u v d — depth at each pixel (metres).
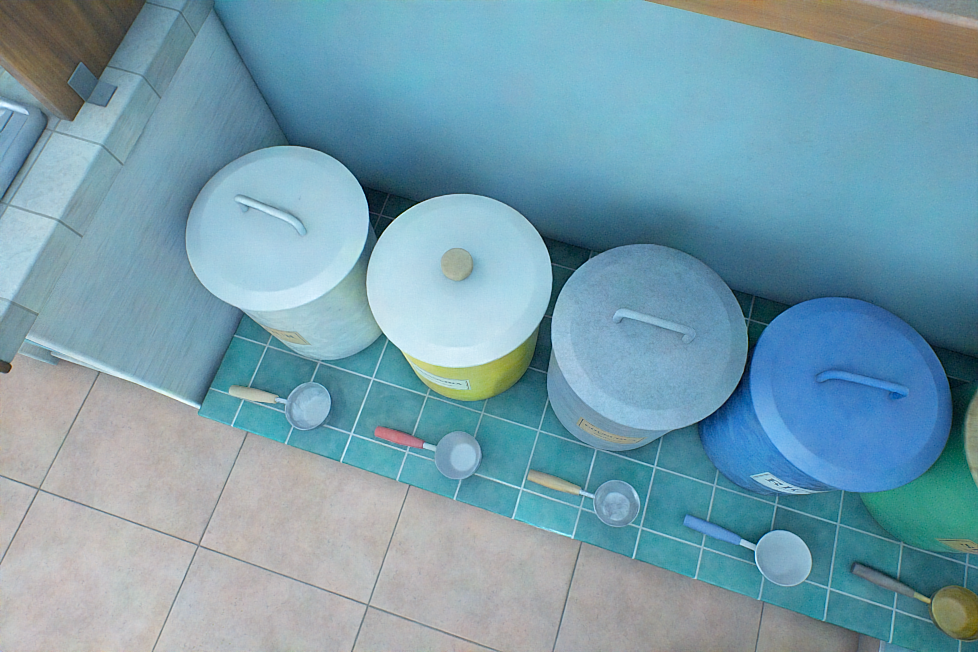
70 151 0.737
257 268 0.855
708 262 1.103
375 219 1.217
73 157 0.734
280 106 1.060
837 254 0.959
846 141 0.739
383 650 1.367
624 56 0.723
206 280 0.860
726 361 0.810
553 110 0.850
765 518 1.040
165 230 0.901
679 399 0.795
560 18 0.700
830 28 0.283
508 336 0.839
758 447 0.861
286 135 1.148
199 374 1.095
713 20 0.641
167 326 0.969
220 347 1.136
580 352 0.815
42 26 0.676
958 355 1.120
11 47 0.650
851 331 0.830
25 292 0.695
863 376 0.769
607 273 0.848
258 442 1.508
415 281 0.858
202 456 1.499
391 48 0.835
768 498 1.049
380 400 1.108
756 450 0.873
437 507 1.456
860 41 0.284
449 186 1.137
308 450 1.084
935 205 0.793
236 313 1.156
